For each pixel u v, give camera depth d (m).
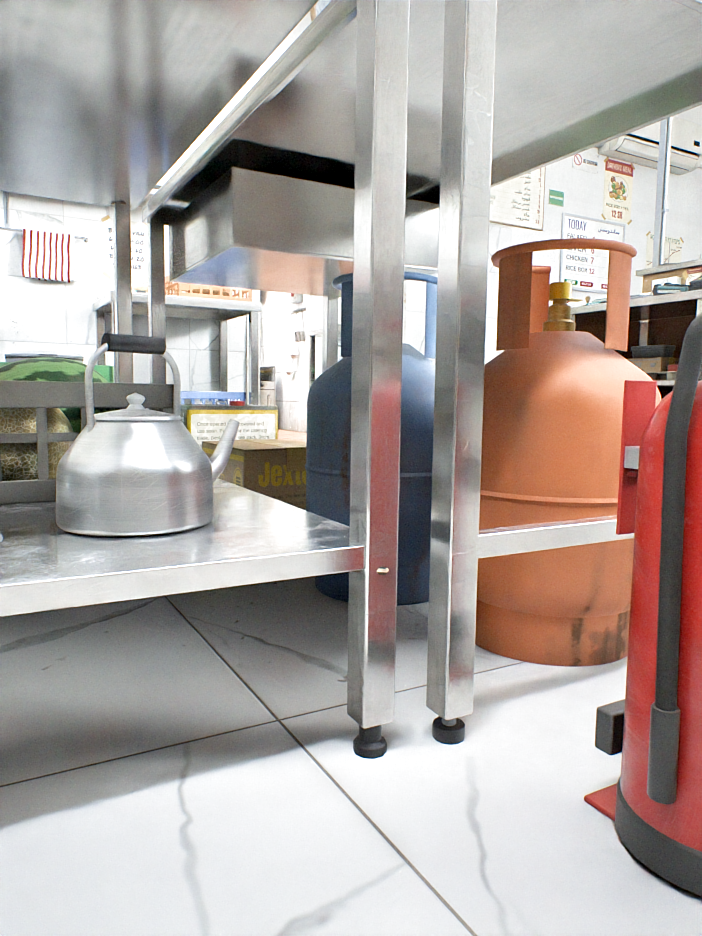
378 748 0.699
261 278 1.764
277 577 0.627
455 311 0.676
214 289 3.562
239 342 3.707
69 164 1.464
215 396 3.187
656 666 0.501
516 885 0.520
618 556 0.917
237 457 1.405
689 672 0.501
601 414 0.889
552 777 0.668
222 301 3.102
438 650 0.723
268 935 0.468
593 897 0.509
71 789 0.636
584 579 0.910
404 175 0.647
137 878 0.521
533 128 1.225
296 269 1.629
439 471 0.709
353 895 0.507
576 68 1.001
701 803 0.501
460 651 0.717
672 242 5.345
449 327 0.686
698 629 0.494
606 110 1.145
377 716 0.692
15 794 0.627
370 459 0.659
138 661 0.940
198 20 0.891
